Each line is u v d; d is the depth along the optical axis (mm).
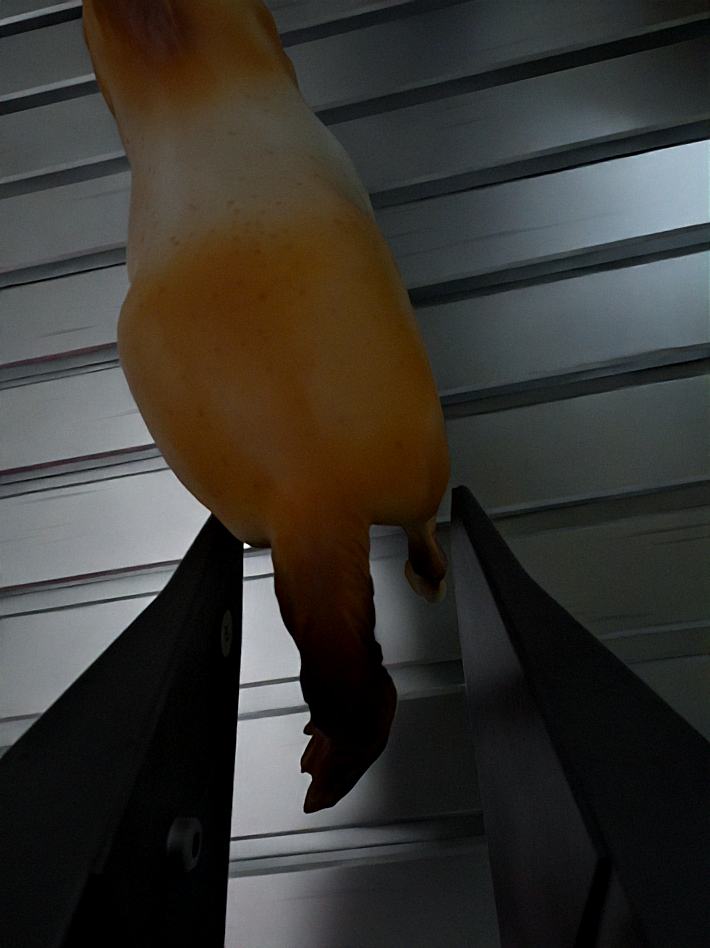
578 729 73
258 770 198
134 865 70
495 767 100
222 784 107
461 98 249
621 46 250
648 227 224
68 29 288
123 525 225
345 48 263
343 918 185
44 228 263
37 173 271
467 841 190
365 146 250
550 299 223
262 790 196
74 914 59
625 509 213
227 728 111
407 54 258
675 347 212
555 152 238
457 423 216
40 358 248
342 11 268
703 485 211
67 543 226
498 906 106
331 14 269
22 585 225
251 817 195
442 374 222
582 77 243
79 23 288
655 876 59
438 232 236
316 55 264
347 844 200
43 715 79
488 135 243
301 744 198
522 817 87
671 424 206
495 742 99
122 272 252
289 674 204
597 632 194
